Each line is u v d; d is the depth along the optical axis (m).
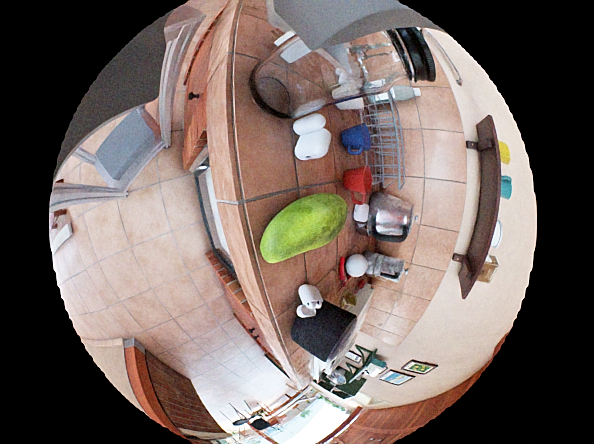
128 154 0.330
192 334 0.832
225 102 0.112
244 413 1.318
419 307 0.522
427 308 0.490
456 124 0.229
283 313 0.229
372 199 0.454
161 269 0.689
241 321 0.997
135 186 0.518
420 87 0.265
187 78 0.452
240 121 0.129
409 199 0.491
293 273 0.230
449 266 0.396
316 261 0.274
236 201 0.150
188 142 0.440
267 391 1.770
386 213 0.418
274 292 0.206
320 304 0.235
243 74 0.111
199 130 0.289
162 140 0.497
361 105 0.238
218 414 0.805
